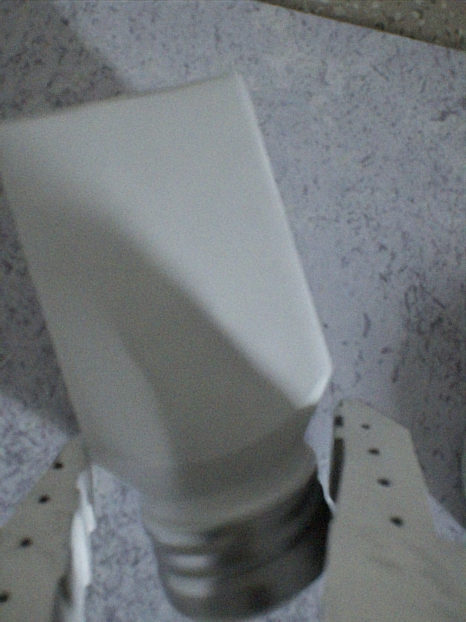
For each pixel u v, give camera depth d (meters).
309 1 0.141
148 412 0.073
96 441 0.071
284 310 0.077
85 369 0.071
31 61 0.123
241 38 0.133
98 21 0.127
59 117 0.072
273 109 0.132
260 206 0.077
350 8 0.143
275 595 0.078
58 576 0.065
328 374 0.080
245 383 0.076
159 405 0.073
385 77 0.138
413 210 0.135
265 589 0.078
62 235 0.071
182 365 0.074
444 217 0.136
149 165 0.074
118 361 0.072
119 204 0.073
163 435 0.073
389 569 0.053
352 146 0.134
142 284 0.073
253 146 0.078
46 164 0.071
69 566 0.067
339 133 0.134
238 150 0.077
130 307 0.073
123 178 0.073
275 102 0.132
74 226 0.072
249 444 0.075
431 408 0.129
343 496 0.078
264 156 0.078
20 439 0.112
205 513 0.079
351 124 0.135
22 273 0.116
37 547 0.070
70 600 0.067
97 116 0.073
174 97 0.075
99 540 0.112
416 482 0.082
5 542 0.071
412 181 0.136
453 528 0.126
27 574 0.065
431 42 0.146
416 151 0.137
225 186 0.076
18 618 0.058
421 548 0.056
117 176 0.073
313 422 0.123
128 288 0.073
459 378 0.131
